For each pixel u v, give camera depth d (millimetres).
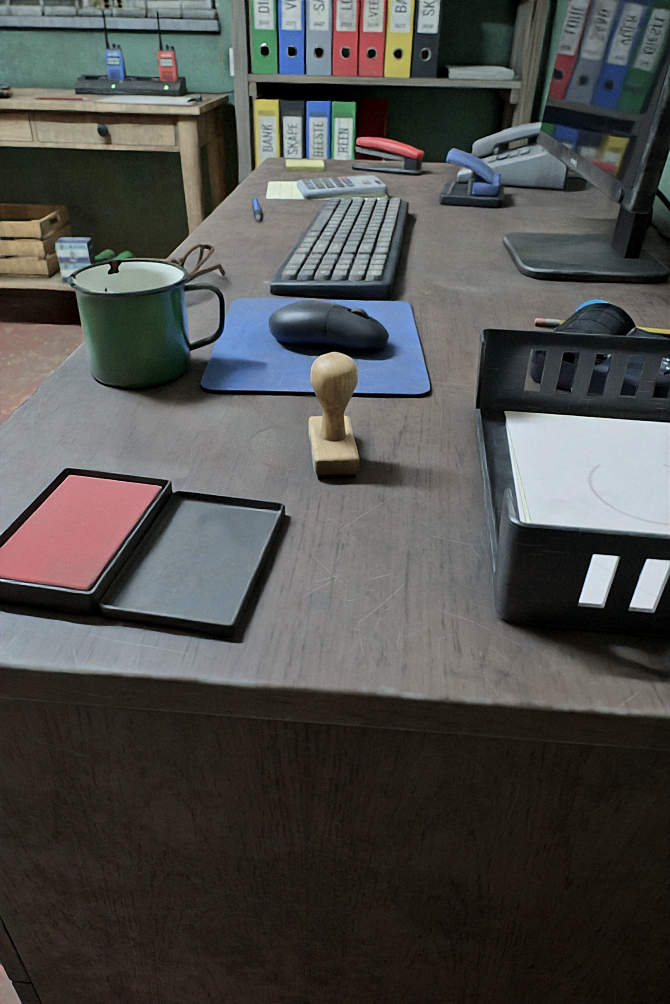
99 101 2196
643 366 535
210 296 784
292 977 510
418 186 1331
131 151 2717
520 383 552
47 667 335
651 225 1103
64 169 2773
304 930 471
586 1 882
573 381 548
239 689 331
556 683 332
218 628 350
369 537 423
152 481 445
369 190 1225
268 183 1330
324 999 526
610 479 468
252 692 331
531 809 379
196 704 339
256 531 421
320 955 489
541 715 324
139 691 337
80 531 400
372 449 511
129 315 549
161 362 579
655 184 669
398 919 454
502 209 1179
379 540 421
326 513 443
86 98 2250
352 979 505
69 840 434
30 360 2492
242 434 526
